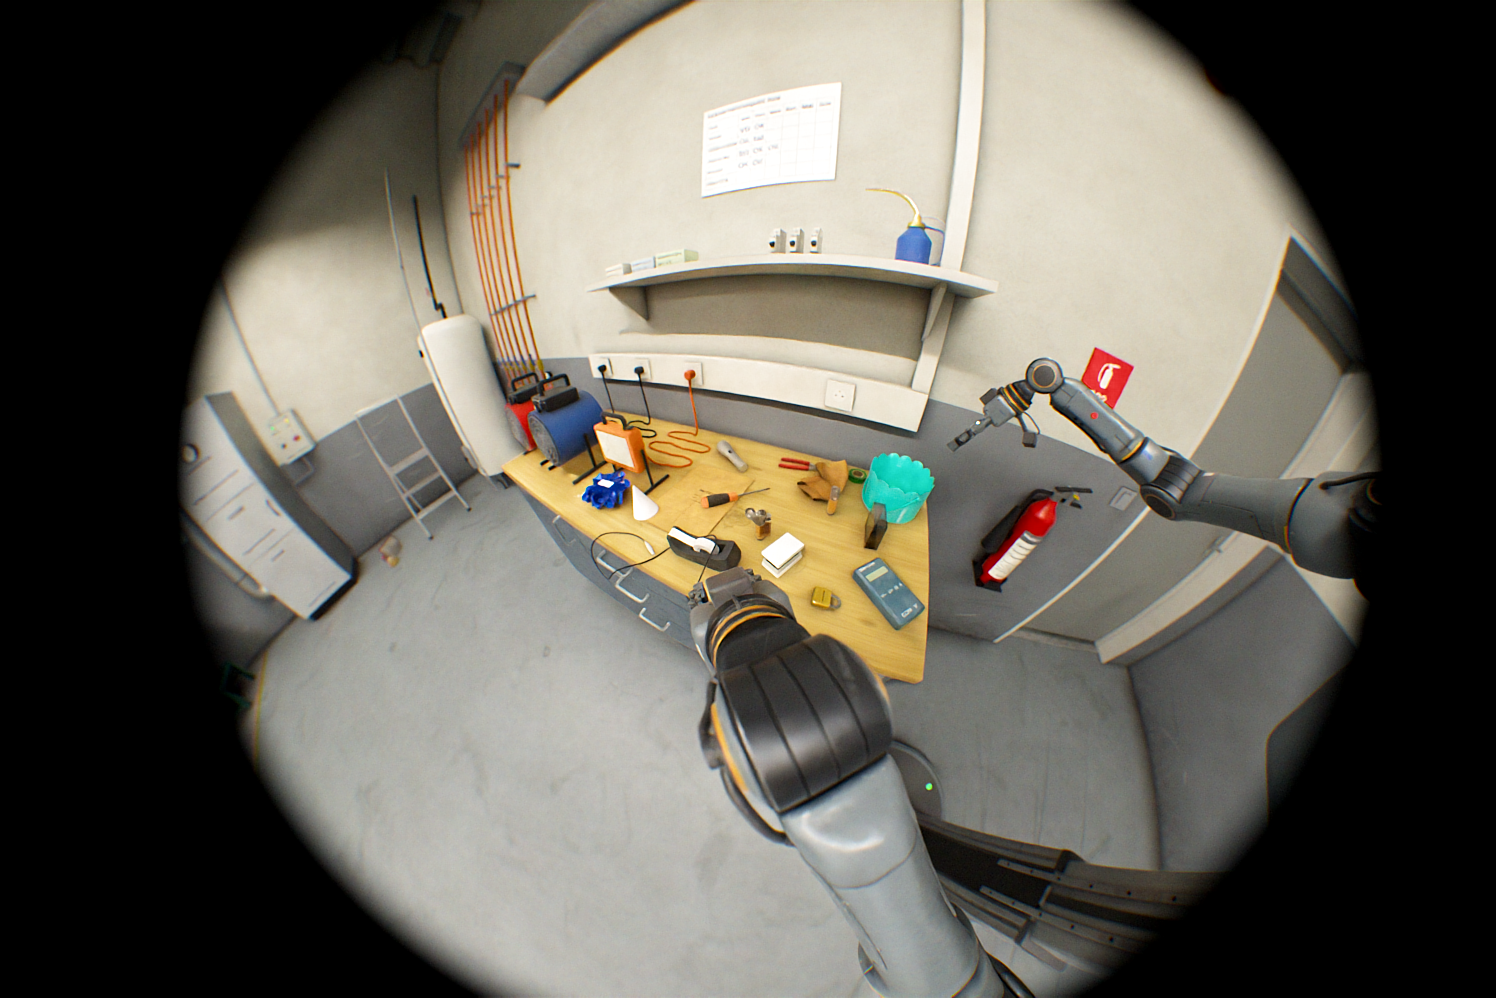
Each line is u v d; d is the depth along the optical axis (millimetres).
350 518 834
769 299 694
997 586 784
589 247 753
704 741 81
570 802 489
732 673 96
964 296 483
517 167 524
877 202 437
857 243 520
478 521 1601
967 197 336
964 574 976
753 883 370
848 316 645
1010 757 653
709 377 889
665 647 1139
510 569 1323
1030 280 396
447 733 475
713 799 626
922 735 823
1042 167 222
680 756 749
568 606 1219
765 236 581
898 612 449
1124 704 627
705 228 610
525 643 984
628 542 590
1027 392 355
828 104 296
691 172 500
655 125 402
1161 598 637
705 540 535
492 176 568
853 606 495
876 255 522
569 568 1424
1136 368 347
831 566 575
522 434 756
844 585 535
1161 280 204
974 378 597
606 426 661
